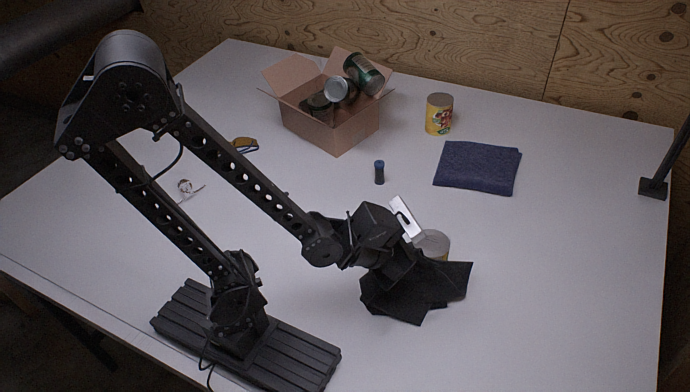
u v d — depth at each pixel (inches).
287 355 33.20
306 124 51.20
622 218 42.04
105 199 48.46
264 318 33.64
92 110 17.85
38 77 116.00
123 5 77.24
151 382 69.04
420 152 50.43
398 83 60.54
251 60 67.56
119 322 37.98
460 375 32.90
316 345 33.57
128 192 22.03
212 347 33.71
